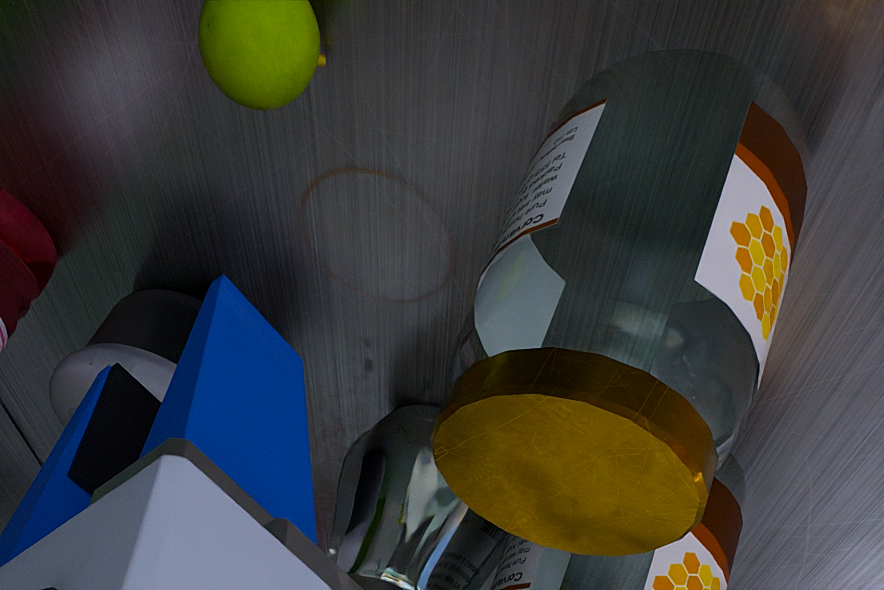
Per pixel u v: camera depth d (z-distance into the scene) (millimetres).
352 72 300
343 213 356
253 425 132
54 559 86
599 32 257
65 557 84
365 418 474
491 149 304
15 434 665
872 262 285
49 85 359
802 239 288
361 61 295
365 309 400
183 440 103
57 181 407
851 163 261
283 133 333
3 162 411
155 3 307
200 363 129
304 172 345
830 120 253
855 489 376
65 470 149
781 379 341
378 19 280
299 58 272
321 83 308
